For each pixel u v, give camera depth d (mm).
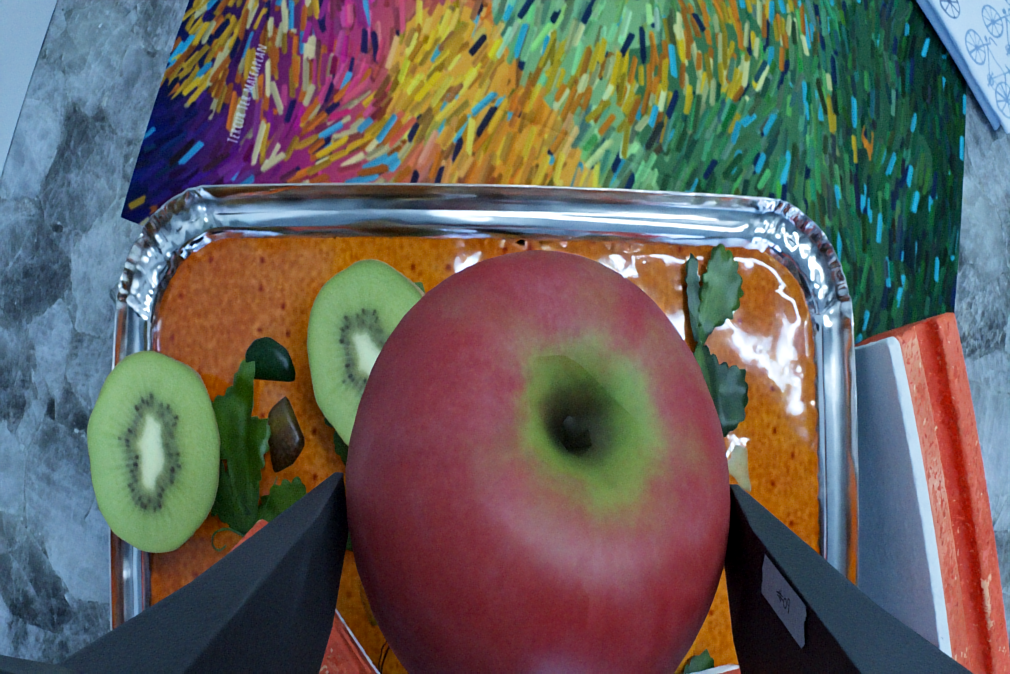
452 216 291
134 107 338
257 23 347
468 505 96
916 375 277
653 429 107
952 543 270
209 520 275
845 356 293
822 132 363
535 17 358
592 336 110
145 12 345
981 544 271
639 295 119
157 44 343
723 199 294
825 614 84
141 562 266
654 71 359
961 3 365
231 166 338
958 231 363
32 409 317
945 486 284
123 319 273
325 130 343
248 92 343
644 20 362
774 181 357
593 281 115
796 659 90
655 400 109
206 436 247
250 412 278
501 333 106
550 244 297
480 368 103
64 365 321
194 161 337
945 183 366
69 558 310
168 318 283
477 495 96
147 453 241
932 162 367
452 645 98
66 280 326
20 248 325
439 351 106
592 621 94
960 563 280
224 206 284
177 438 244
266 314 286
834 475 290
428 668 104
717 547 106
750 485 292
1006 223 368
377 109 346
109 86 339
